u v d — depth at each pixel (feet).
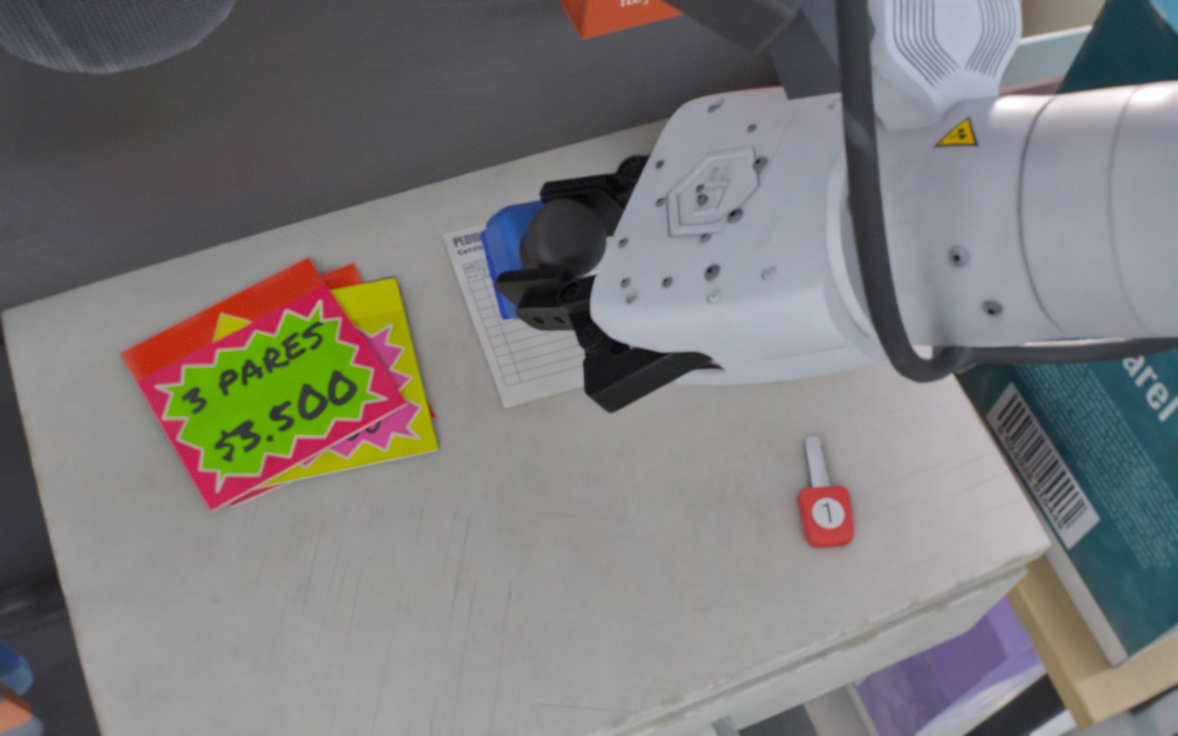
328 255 2.233
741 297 1.353
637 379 1.503
